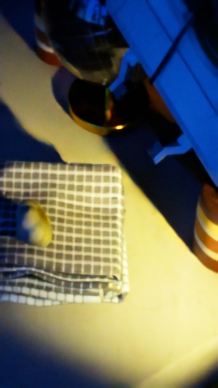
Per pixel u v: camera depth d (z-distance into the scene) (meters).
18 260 0.865
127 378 0.859
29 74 1.192
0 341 0.879
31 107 1.142
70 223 0.910
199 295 0.940
